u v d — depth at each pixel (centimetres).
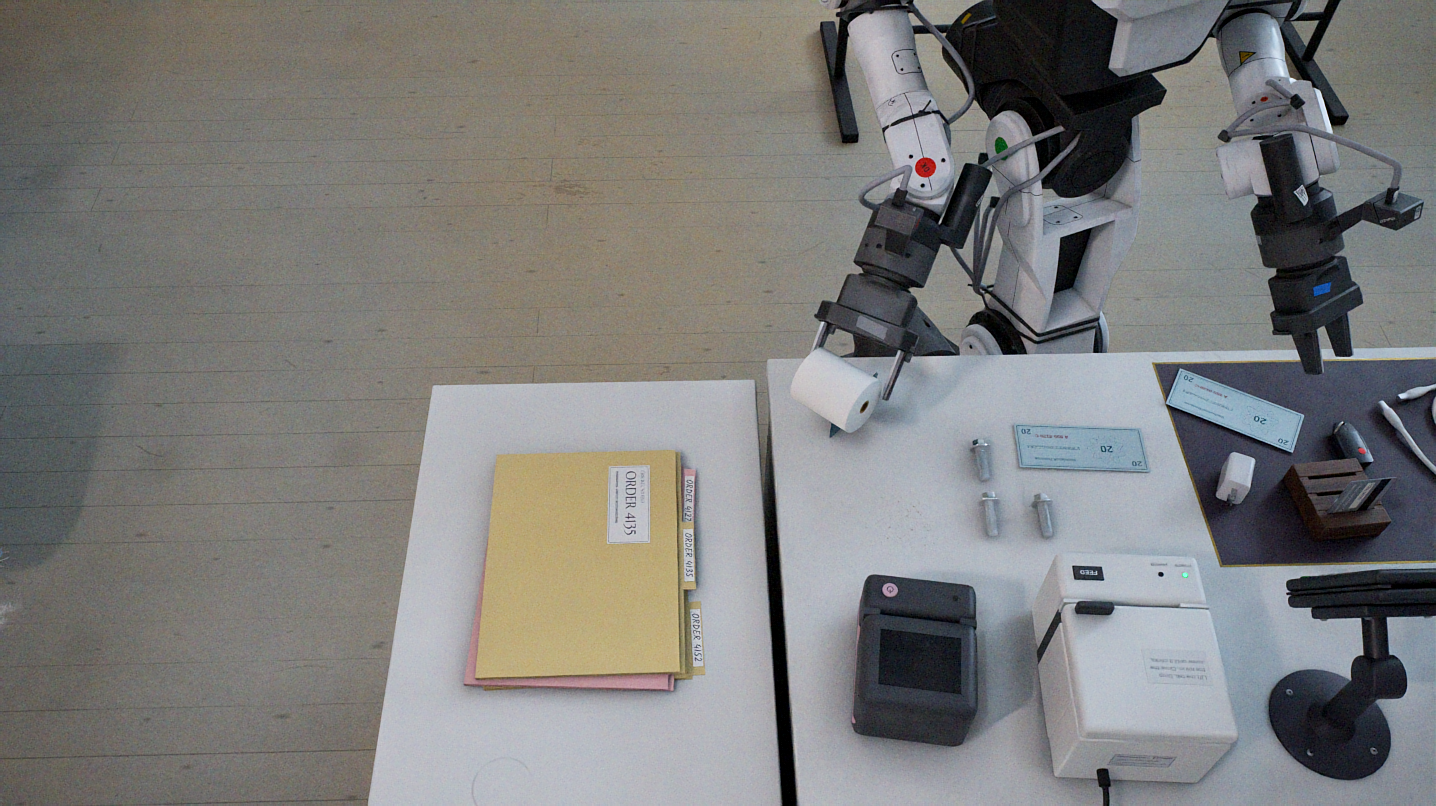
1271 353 154.1
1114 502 139.6
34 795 192.4
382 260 268.4
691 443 148.5
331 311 258.6
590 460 144.8
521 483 142.7
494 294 262.0
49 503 227.4
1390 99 305.8
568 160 290.0
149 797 192.2
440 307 259.5
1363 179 286.5
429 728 125.2
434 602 134.5
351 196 281.7
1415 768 119.8
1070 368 152.4
